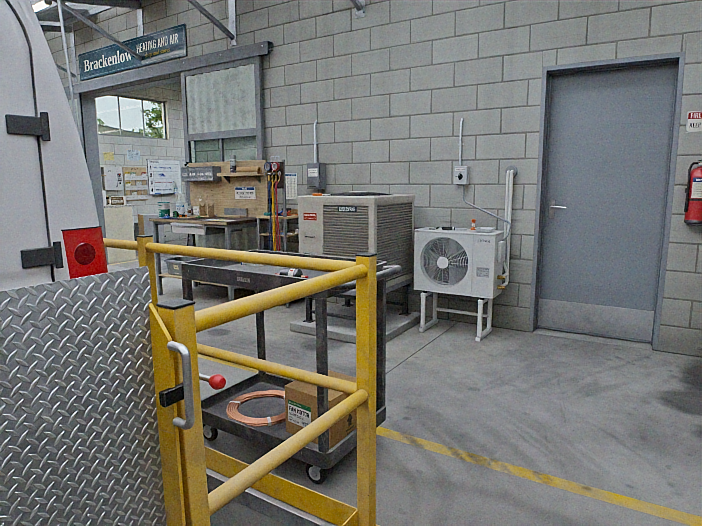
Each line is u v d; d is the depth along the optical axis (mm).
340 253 3747
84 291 783
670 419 2475
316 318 1782
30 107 1507
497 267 3725
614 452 2185
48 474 757
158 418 926
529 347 3601
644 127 3439
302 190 4987
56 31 6554
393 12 4175
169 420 907
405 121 4271
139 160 9719
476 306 4176
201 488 987
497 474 2040
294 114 4899
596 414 2549
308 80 4747
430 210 4270
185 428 879
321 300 1758
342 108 4591
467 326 4141
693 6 3064
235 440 2334
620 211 3604
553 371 3141
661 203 3454
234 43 5170
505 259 3924
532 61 3644
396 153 4362
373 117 4430
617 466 2076
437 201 4224
